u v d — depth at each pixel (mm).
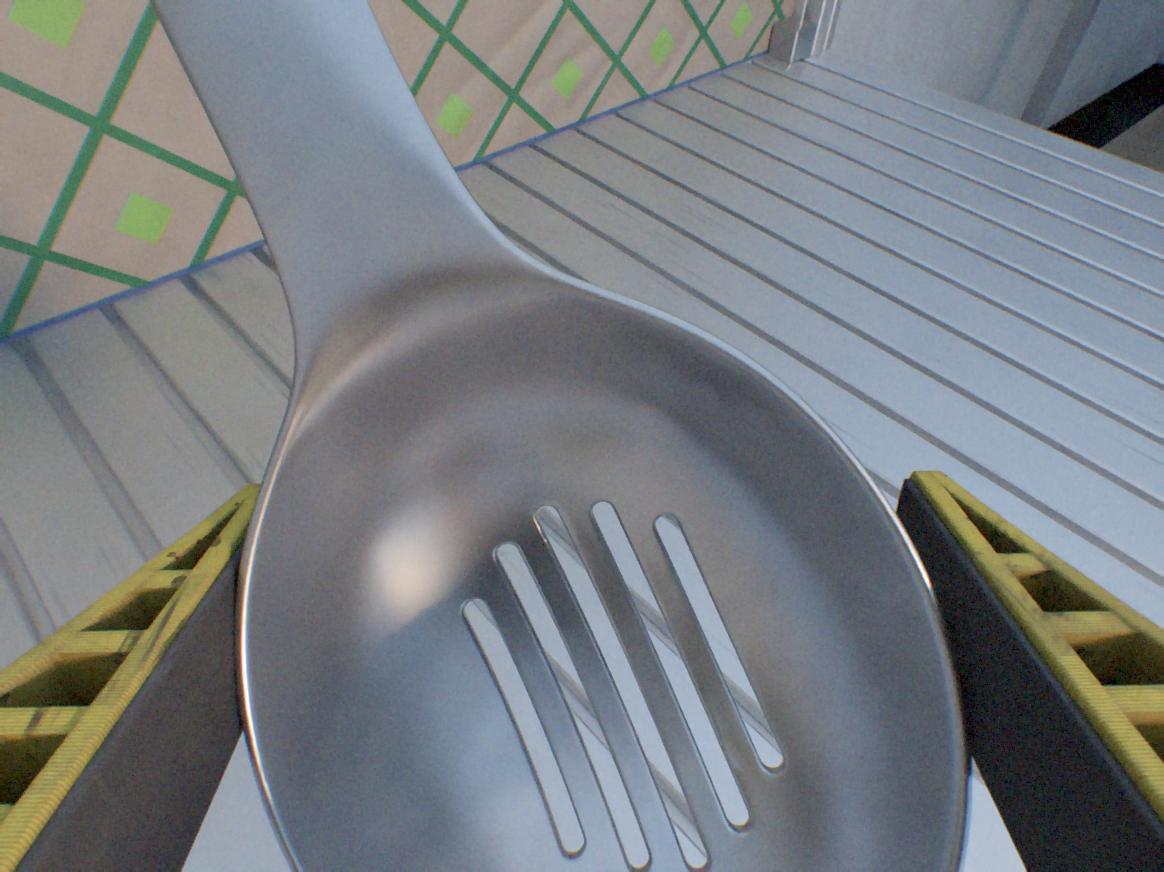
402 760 99
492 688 107
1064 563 79
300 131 74
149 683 68
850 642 94
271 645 86
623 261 588
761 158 715
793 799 100
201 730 75
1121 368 530
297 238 77
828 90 832
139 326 512
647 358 88
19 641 354
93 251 503
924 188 689
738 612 104
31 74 427
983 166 722
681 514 104
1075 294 583
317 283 78
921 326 546
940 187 690
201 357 493
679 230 631
